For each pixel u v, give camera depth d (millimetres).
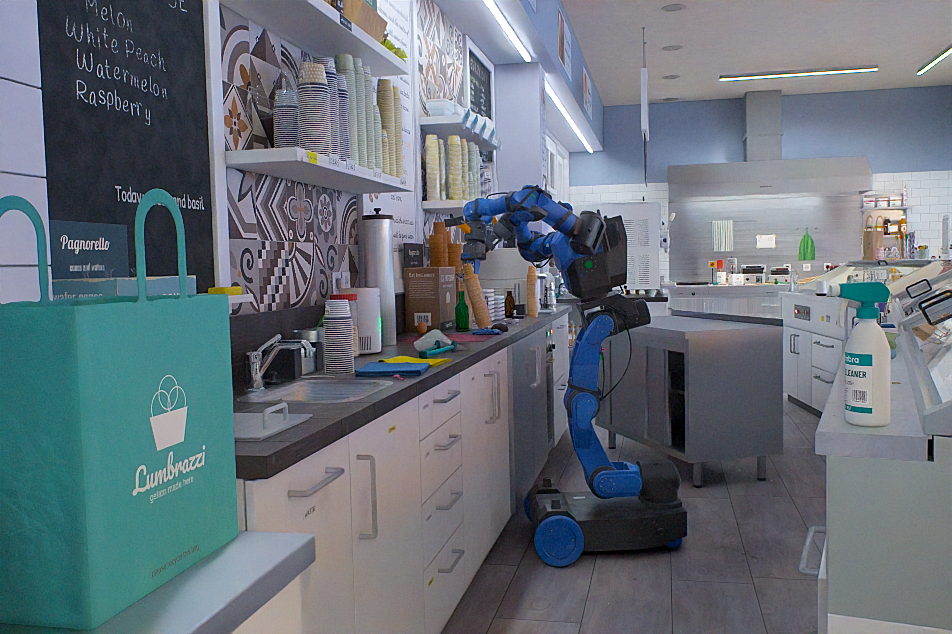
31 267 1453
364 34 2879
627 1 6656
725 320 5255
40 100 1478
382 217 3355
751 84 9972
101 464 822
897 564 1454
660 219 7235
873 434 1456
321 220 3120
